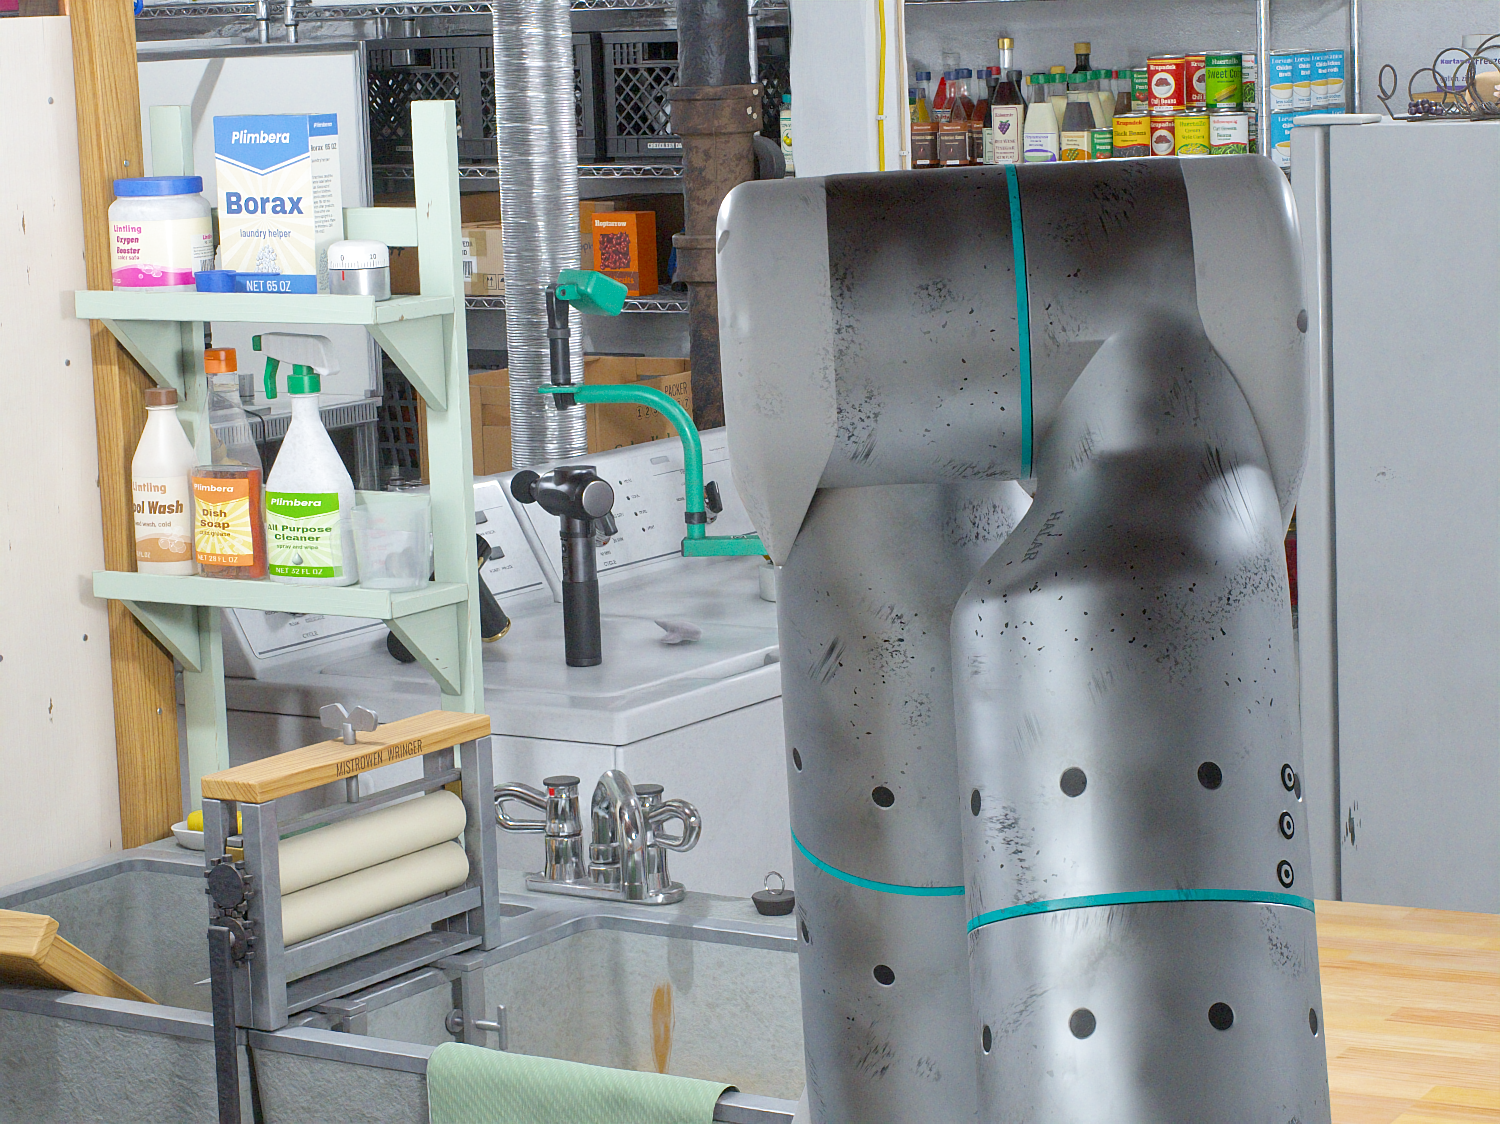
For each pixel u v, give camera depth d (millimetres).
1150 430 1167
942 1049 1313
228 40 8773
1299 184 6084
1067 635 1134
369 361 8658
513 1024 3747
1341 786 6195
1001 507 1247
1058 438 1186
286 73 8701
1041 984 1119
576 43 8385
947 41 8446
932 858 1279
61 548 4171
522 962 3760
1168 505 1152
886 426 1190
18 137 4086
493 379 6529
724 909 3841
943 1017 1307
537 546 5448
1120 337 1176
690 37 6126
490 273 8593
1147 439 1167
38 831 4163
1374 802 6166
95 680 4226
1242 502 1163
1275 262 1178
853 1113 1342
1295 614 7706
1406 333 6020
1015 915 1129
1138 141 7668
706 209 6158
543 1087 3279
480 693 4063
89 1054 3581
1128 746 1122
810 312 1180
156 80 8926
